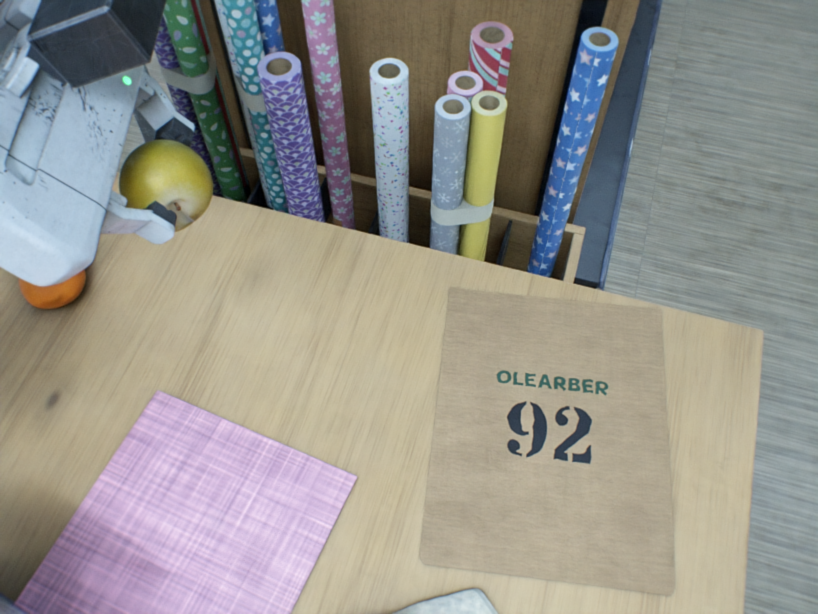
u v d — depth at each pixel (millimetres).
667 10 2131
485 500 655
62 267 374
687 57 2032
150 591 616
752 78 1991
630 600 614
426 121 1184
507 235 1218
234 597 614
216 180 1254
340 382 715
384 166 934
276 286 770
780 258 1697
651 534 640
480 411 697
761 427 1491
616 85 1738
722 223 1747
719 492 660
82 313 754
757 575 1347
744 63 2020
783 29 2089
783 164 1839
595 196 1571
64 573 624
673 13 2124
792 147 1867
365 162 1310
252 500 654
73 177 387
